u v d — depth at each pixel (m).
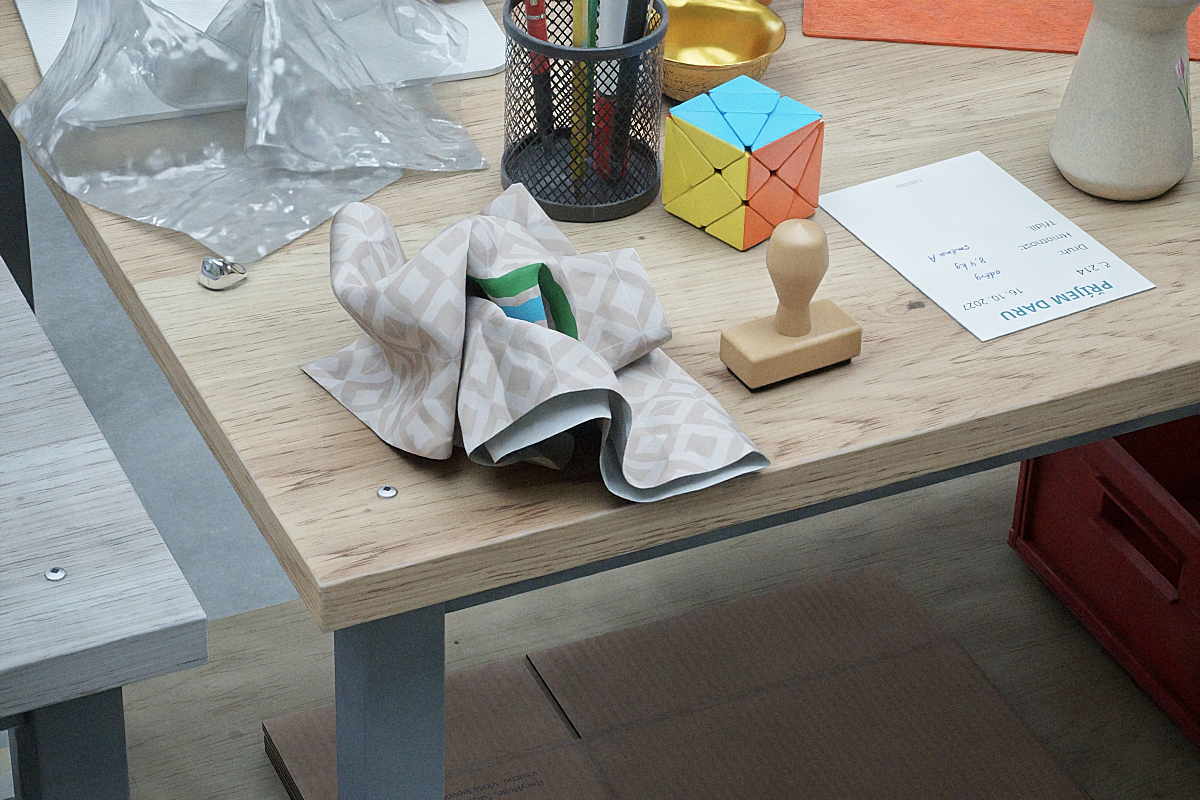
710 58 1.664
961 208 1.556
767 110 1.518
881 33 1.707
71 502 1.333
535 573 1.339
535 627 2.290
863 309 1.478
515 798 2.084
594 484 1.354
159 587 1.286
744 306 1.477
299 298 1.471
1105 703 2.236
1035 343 1.458
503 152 1.591
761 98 1.527
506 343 1.311
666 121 1.517
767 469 1.368
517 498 1.344
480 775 2.102
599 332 1.409
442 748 1.416
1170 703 2.203
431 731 1.406
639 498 1.341
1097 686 2.252
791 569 2.357
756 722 2.156
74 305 3.029
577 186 1.542
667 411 1.379
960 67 1.681
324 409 1.396
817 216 1.547
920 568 2.363
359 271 1.385
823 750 2.134
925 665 2.213
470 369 1.326
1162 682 2.217
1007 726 2.160
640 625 2.241
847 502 1.455
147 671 1.274
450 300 1.324
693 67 1.597
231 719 2.194
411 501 1.340
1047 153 1.606
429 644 1.377
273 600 2.656
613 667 2.201
